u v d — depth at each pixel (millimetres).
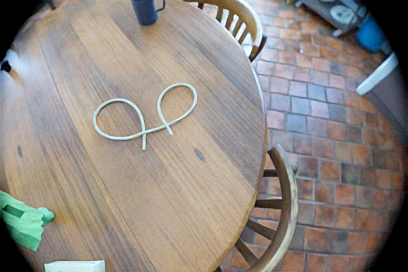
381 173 1228
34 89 638
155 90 613
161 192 503
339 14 1612
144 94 609
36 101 619
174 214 484
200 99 597
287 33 1697
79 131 571
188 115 579
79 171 528
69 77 647
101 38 708
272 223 1156
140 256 450
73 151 550
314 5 1673
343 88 1478
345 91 1474
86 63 666
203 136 554
